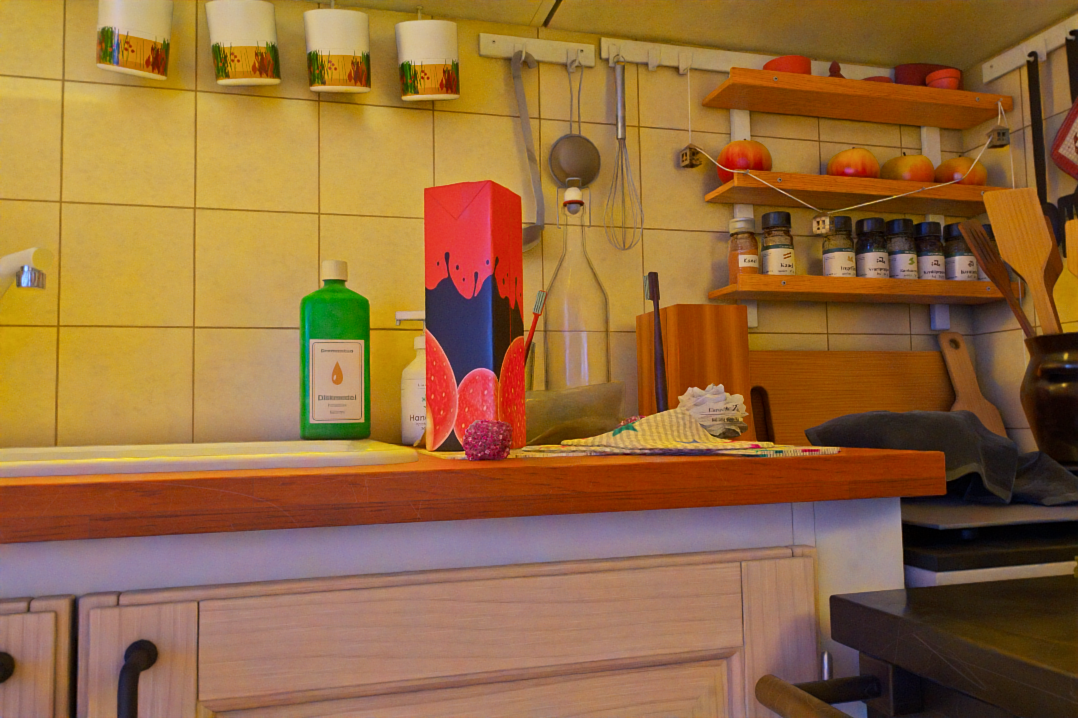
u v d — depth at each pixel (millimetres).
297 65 1117
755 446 596
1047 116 1243
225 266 1074
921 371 1307
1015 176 1299
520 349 761
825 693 497
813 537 608
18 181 1017
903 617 487
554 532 556
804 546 592
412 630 507
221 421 1059
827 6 1167
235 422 1064
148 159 1058
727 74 1291
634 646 544
